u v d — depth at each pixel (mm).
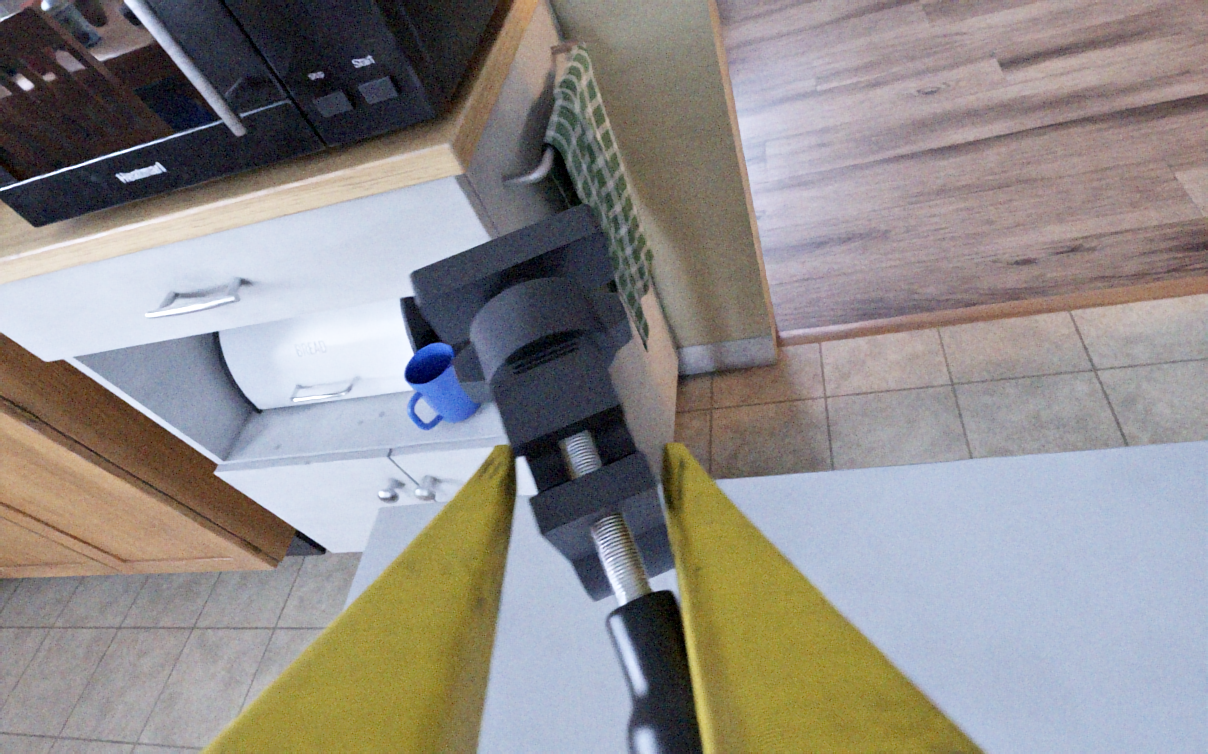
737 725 62
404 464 1001
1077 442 1080
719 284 1225
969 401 1185
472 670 74
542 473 119
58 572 1484
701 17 856
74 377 998
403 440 995
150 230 641
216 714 1275
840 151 1745
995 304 1295
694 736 86
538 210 738
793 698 61
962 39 1887
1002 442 1120
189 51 504
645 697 92
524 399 111
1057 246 1335
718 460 1274
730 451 1278
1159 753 212
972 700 236
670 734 87
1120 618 237
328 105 524
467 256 163
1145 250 1265
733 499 315
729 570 81
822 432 1240
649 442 1081
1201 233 1249
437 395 927
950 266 1390
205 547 1274
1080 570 251
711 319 1301
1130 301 1207
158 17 447
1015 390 1171
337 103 522
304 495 1126
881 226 1526
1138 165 1399
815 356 1355
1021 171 1495
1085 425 1093
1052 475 276
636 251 905
